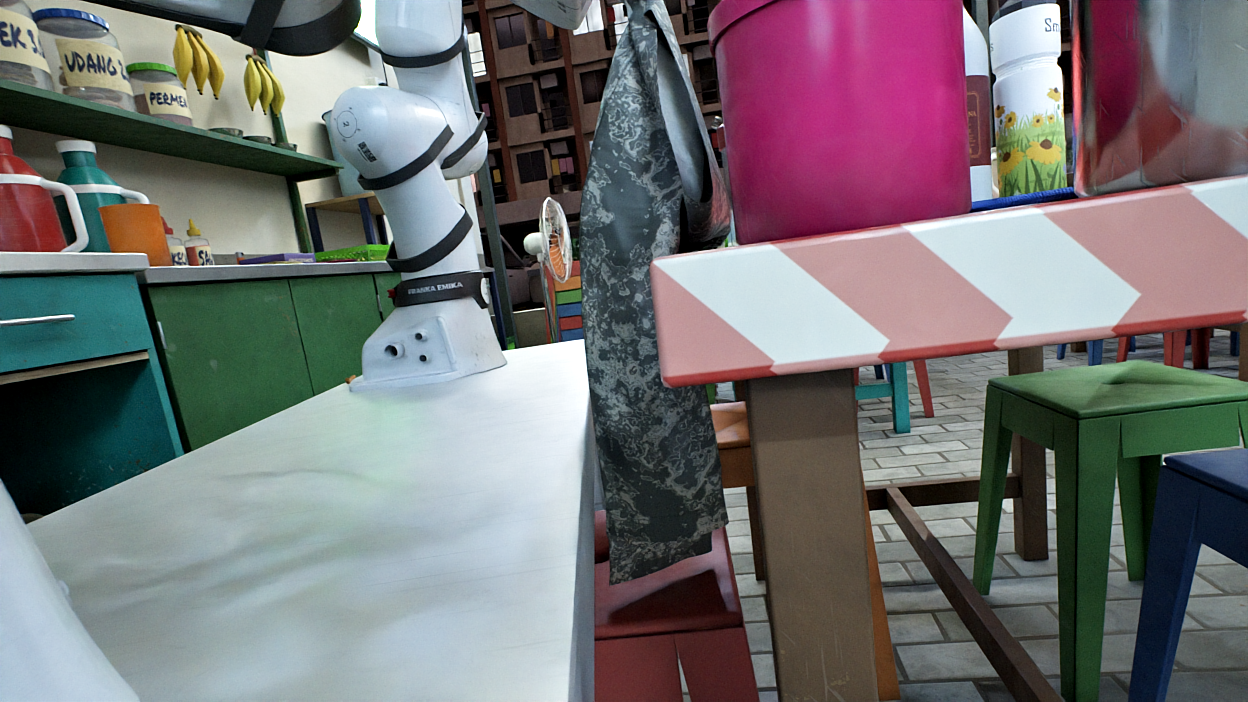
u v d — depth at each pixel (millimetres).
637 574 587
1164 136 274
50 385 1167
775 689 1108
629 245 476
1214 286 240
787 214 304
